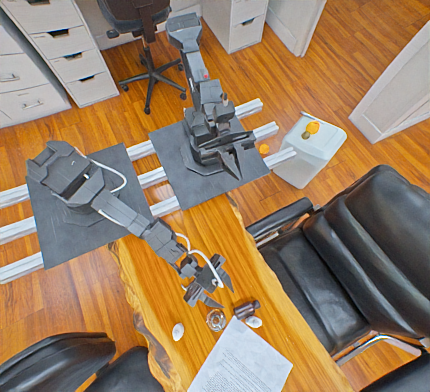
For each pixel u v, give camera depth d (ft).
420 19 7.837
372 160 6.217
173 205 2.966
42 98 6.116
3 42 5.139
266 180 6.040
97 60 6.073
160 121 6.743
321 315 3.402
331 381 2.426
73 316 4.944
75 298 5.066
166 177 3.201
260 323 2.402
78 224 2.835
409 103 5.331
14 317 4.975
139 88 7.184
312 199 5.838
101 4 5.198
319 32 7.947
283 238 3.846
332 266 3.431
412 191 2.435
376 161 6.205
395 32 7.763
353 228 2.931
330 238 3.279
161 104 6.963
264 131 3.366
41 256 2.762
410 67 5.152
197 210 3.081
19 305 5.047
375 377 4.578
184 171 3.121
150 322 2.614
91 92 6.667
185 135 3.330
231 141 2.080
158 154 3.219
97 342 2.513
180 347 2.526
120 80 7.299
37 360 2.140
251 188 5.962
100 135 6.576
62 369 2.177
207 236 2.953
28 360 2.141
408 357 4.702
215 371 2.447
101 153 3.227
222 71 7.413
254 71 7.399
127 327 4.856
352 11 8.182
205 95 2.217
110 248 2.992
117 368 3.347
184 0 7.726
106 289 5.121
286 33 7.548
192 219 3.036
